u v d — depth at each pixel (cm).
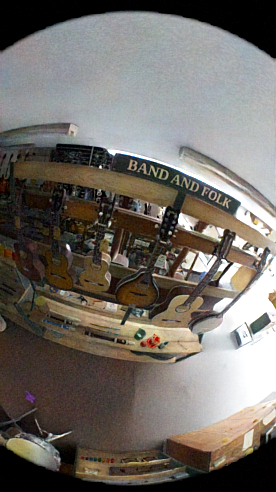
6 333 105.7
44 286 125.8
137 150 149.7
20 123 45.1
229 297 89.0
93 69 11.7
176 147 76.3
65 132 64.0
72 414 61.1
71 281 72.7
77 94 23.9
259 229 375.3
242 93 8.0
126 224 60.1
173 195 53.1
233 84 7.1
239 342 164.9
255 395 71.8
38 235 252.7
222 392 96.8
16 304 82.3
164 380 119.9
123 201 68.0
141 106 30.9
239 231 58.4
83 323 109.0
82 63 8.9
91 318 115.8
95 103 31.9
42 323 93.9
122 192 54.2
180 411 80.2
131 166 48.1
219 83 8.8
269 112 7.7
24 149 264.9
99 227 53.9
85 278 70.2
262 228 344.8
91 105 33.8
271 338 178.9
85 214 58.6
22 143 154.7
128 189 53.3
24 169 47.6
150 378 121.0
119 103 30.9
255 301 294.5
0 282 89.3
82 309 109.1
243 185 73.1
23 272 74.4
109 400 88.3
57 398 72.0
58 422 45.8
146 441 43.0
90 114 44.5
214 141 39.4
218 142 38.3
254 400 63.6
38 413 45.3
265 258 57.8
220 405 77.9
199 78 9.9
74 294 131.7
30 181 340.8
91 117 49.0
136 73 13.2
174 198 53.8
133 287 71.6
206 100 16.4
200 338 117.2
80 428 47.9
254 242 60.7
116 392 98.8
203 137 40.9
